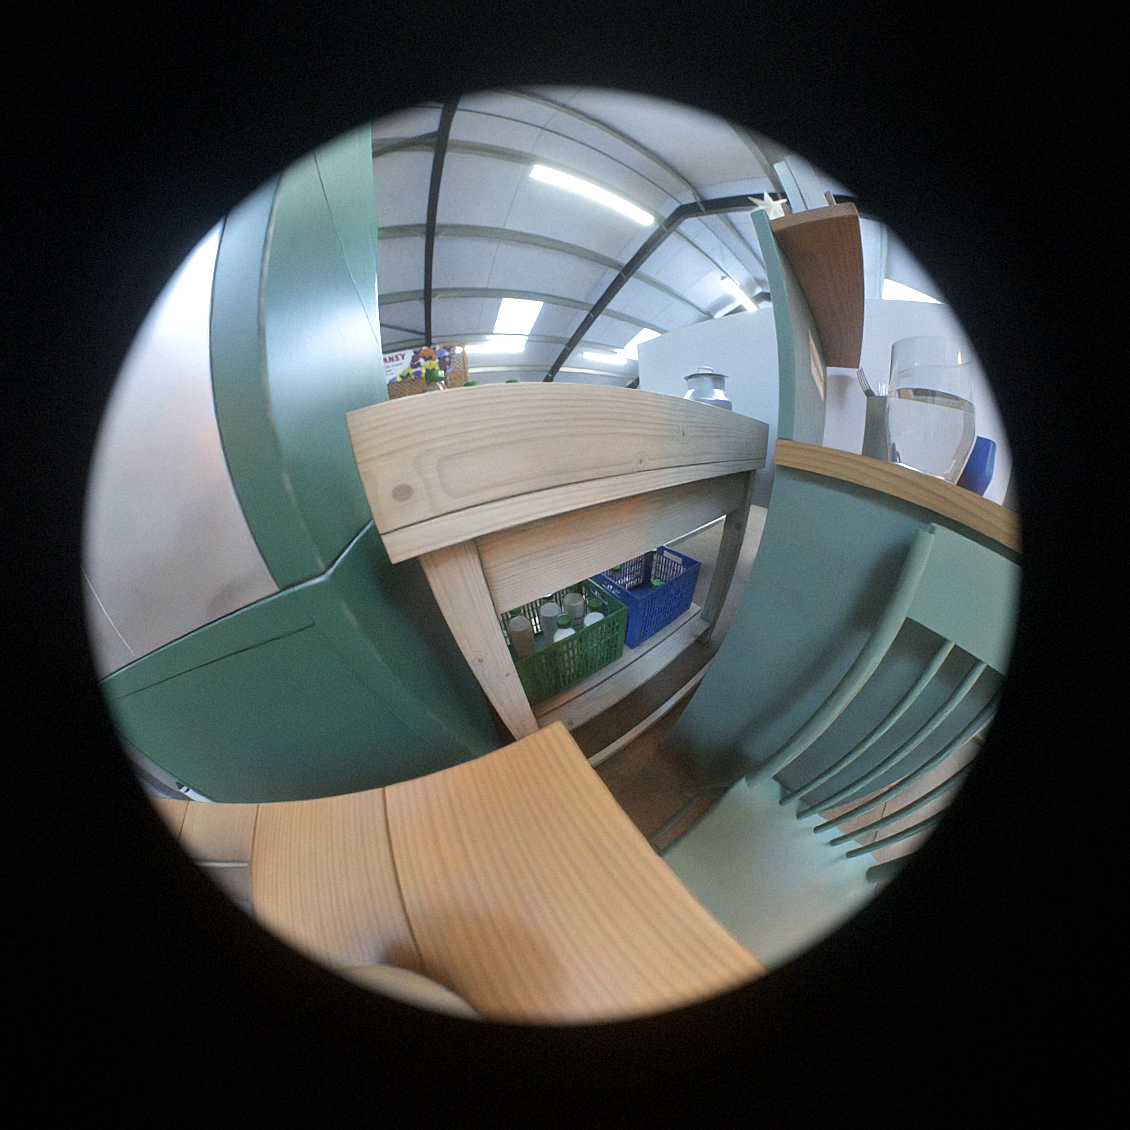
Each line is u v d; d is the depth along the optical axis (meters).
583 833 0.074
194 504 0.053
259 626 0.105
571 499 0.281
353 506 0.211
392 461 0.175
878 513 0.103
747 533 1.911
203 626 0.070
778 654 0.245
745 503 0.633
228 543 0.078
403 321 2.926
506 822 0.082
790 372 0.133
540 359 5.829
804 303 0.115
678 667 0.884
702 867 0.117
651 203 1.136
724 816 0.171
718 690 0.366
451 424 0.187
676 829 0.357
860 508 0.121
